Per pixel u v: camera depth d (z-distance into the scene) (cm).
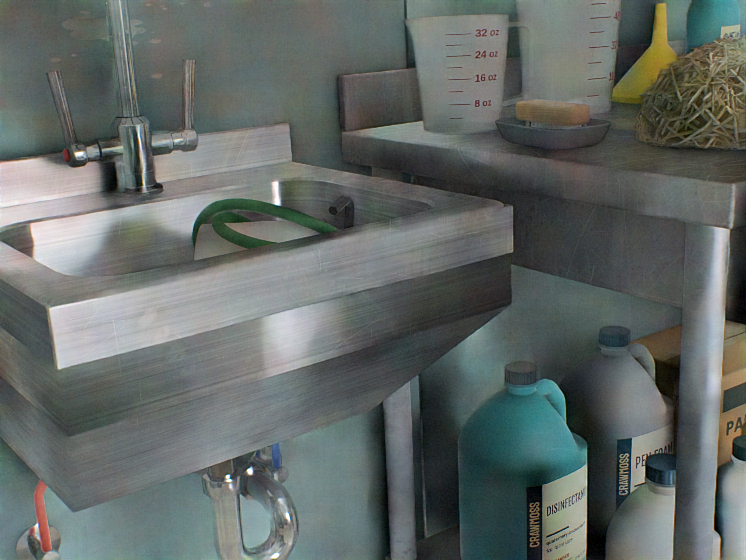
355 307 83.4
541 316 157.6
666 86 103.5
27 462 100.0
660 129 101.9
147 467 88.2
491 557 132.9
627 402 139.0
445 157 110.8
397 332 86.7
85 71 106.3
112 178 108.5
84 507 91.0
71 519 115.6
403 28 130.3
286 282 78.5
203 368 75.7
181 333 73.7
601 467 141.2
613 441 139.4
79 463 77.4
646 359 147.4
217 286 74.8
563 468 129.1
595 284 107.2
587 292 163.2
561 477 129.2
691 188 85.3
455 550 143.5
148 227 102.6
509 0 140.4
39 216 97.0
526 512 128.1
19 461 110.4
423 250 86.4
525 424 128.0
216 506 103.6
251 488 112.1
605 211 103.9
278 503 109.2
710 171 87.8
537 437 127.4
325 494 138.0
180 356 74.3
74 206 101.1
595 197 94.3
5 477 109.8
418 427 146.2
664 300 100.1
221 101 116.6
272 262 77.3
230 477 102.9
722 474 121.3
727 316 94.4
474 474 132.2
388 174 125.2
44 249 96.5
